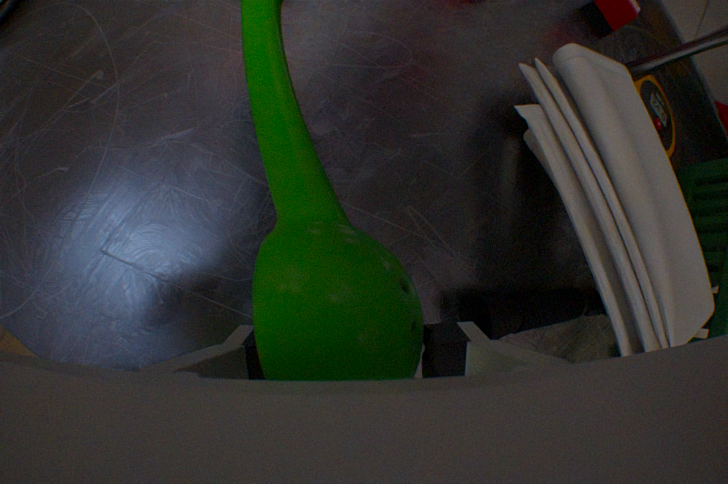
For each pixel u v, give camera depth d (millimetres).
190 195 174
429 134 234
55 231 143
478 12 260
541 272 272
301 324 67
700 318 200
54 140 143
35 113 138
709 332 261
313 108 202
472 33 255
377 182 217
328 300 70
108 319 154
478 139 251
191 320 171
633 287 180
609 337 311
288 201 95
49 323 140
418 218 228
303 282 71
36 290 138
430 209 232
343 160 209
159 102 167
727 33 183
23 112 135
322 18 206
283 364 66
